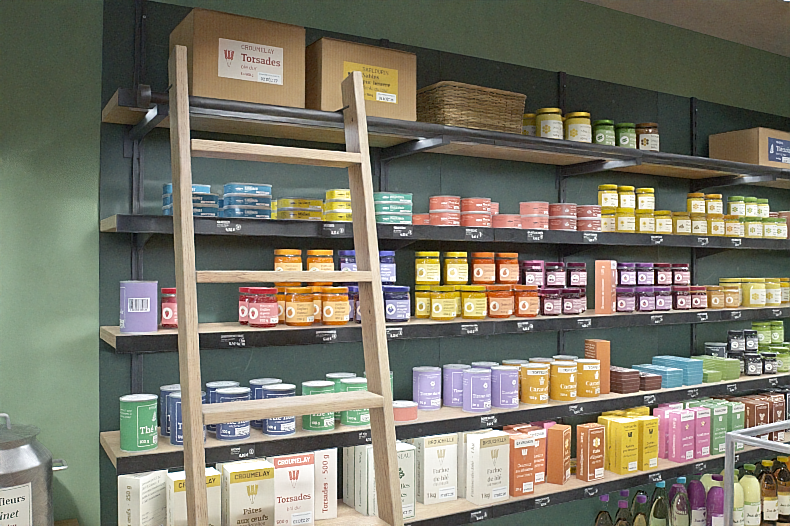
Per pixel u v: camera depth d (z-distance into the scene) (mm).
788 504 2839
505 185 2384
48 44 1710
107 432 1744
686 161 2291
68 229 1734
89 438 1755
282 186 1999
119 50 1785
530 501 2078
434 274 2046
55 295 1719
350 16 2112
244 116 1660
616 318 2250
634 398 2290
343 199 1812
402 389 2188
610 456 2339
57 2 1719
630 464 2315
